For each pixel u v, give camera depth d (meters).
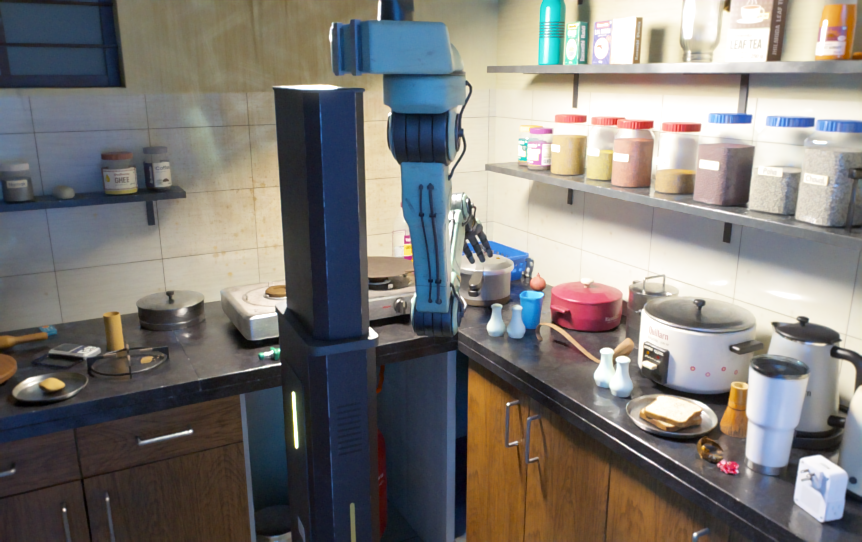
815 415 1.415
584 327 2.052
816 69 1.322
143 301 2.122
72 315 2.156
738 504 1.255
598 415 1.564
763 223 1.464
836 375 1.416
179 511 1.832
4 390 1.689
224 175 2.269
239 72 2.216
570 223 2.381
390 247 2.611
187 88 2.156
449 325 1.461
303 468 1.288
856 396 1.238
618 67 1.768
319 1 2.279
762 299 1.763
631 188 1.855
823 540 1.144
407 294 2.123
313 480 1.236
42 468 1.648
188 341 1.995
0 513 1.628
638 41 1.796
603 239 2.247
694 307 1.709
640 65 1.703
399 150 1.236
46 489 1.663
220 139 2.237
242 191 2.308
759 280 1.763
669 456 1.394
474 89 2.619
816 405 1.411
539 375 1.767
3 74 2.021
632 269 2.151
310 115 1.078
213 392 1.773
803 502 1.223
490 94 2.656
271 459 2.589
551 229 2.476
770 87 1.669
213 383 1.768
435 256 1.370
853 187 1.326
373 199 2.533
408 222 1.319
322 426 1.197
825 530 1.169
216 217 2.289
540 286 2.426
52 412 1.606
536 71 2.058
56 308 2.130
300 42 2.282
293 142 1.156
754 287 1.779
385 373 2.584
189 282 2.298
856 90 1.495
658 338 1.646
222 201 2.286
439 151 1.226
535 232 2.561
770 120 1.499
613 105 2.132
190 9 2.108
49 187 2.045
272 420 2.554
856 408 1.231
